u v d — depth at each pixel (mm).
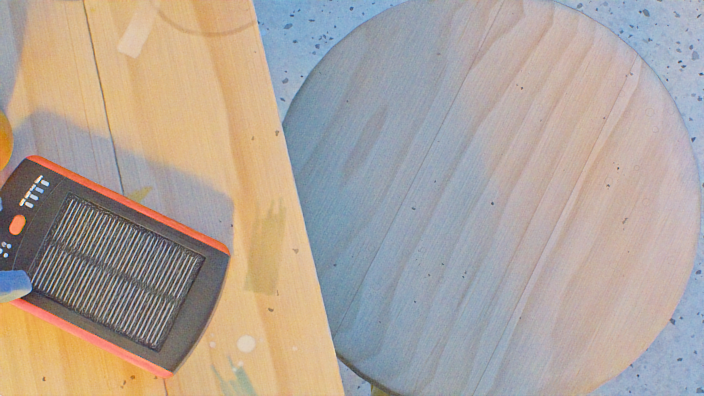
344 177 1243
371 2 1738
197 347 919
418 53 1256
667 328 1689
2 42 944
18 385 915
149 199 931
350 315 1225
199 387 916
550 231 1240
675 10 1740
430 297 1231
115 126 937
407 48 1257
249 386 916
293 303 923
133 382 916
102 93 946
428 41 1258
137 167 934
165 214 930
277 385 916
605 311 1228
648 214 1239
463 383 1218
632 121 1250
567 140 1250
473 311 1230
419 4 1263
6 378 916
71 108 939
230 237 928
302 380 917
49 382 916
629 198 1242
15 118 938
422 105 1253
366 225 1238
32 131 937
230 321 921
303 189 1239
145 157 935
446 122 1251
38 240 911
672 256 1234
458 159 1248
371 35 1258
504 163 1248
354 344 1223
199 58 944
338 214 1238
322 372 918
